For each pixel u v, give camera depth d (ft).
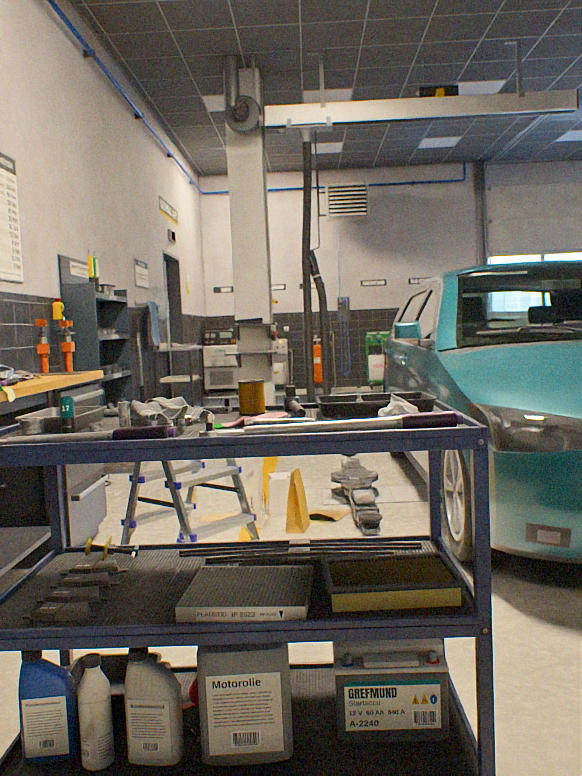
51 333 16.565
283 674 4.649
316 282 24.156
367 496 13.189
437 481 5.785
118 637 4.279
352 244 40.963
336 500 14.379
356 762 4.660
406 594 4.465
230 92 23.372
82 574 5.196
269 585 4.838
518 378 9.378
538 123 32.960
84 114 19.878
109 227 21.945
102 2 19.229
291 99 28.017
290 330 41.404
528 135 35.071
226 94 23.470
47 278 16.525
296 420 4.874
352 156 37.816
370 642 5.065
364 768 4.594
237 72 23.430
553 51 24.172
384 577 4.692
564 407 8.352
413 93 27.932
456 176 40.520
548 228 40.363
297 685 5.702
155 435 4.286
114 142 22.945
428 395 5.354
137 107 26.396
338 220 39.544
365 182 40.679
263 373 25.236
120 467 18.147
